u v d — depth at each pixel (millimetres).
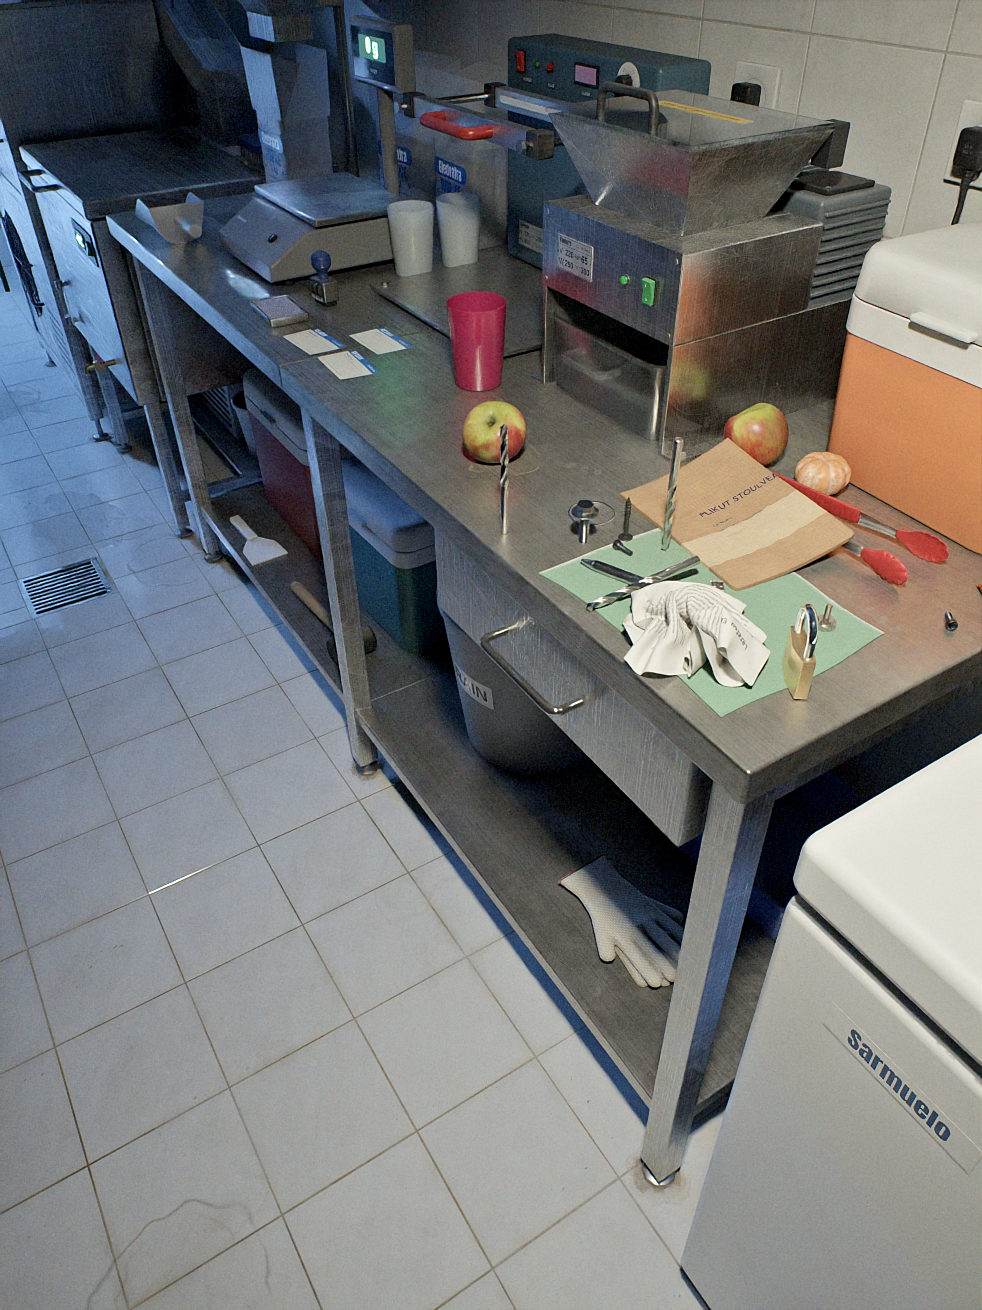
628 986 1362
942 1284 720
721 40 1349
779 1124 849
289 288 1634
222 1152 1354
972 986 585
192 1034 1493
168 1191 1315
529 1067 1446
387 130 1699
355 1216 1288
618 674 857
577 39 1479
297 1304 1209
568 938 1425
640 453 1153
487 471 1122
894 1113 698
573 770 1692
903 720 1008
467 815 1614
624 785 945
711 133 978
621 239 1071
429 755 1725
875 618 893
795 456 1143
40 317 3284
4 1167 1342
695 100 1122
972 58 1069
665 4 1412
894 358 976
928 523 1011
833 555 977
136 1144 1364
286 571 2189
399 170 1890
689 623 858
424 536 1790
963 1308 708
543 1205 1296
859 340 1006
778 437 1084
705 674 831
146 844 1789
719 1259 1072
